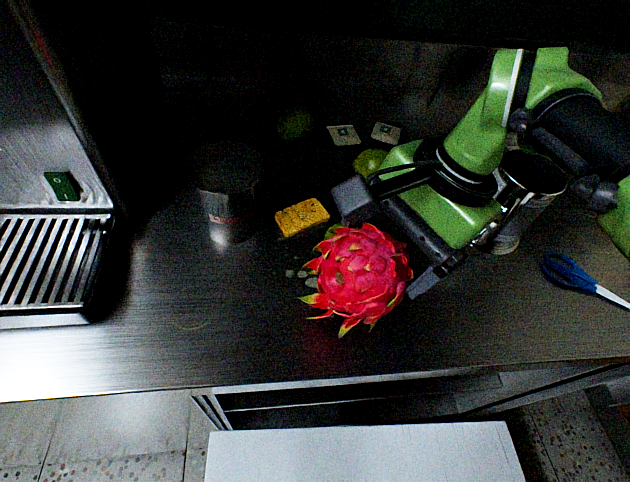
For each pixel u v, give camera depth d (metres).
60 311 0.372
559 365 0.434
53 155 0.342
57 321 0.354
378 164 0.511
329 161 0.577
